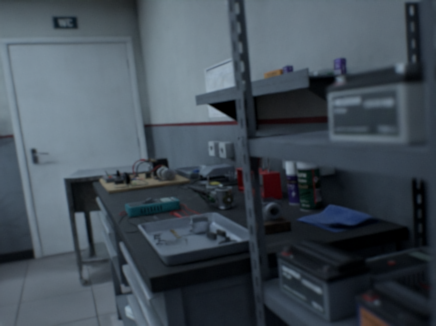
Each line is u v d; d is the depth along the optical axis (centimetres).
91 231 336.5
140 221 133.6
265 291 83.6
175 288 88.0
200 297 96.6
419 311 52.5
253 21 171.0
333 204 137.2
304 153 62.4
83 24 364.0
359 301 60.3
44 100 359.7
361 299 59.8
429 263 80.9
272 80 112.8
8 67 346.7
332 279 68.5
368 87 51.9
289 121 155.4
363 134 54.1
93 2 365.0
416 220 100.9
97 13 367.0
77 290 290.1
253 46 174.1
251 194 82.1
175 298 91.4
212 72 221.8
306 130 145.6
